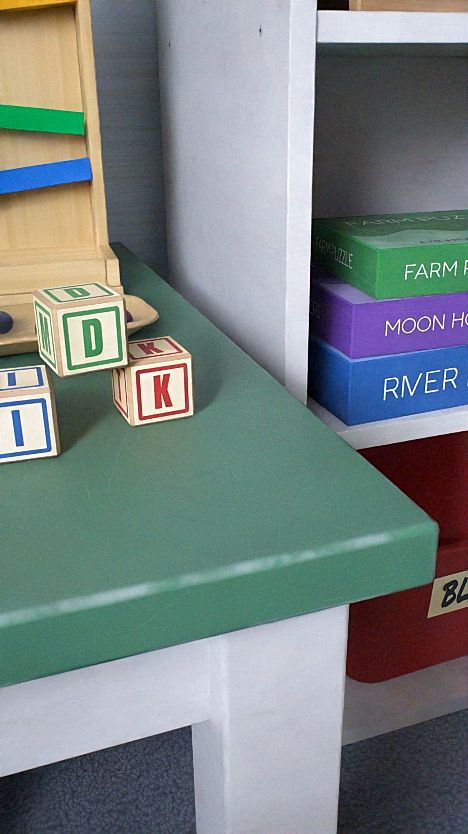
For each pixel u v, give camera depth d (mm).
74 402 421
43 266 586
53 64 613
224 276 681
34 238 660
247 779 357
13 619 255
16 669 262
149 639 276
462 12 525
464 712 795
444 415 649
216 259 696
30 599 262
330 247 681
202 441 374
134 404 384
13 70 607
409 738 765
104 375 459
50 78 617
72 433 385
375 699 788
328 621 337
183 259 801
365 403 625
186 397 394
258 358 628
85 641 267
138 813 691
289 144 513
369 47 585
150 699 345
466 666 830
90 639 267
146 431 386
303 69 498
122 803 700
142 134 825
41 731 332
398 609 758
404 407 642
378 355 620
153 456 360
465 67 893
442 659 824
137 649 276
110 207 842
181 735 772
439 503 1045
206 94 656
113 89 799
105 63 787
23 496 327
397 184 919
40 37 604
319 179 884
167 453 363
